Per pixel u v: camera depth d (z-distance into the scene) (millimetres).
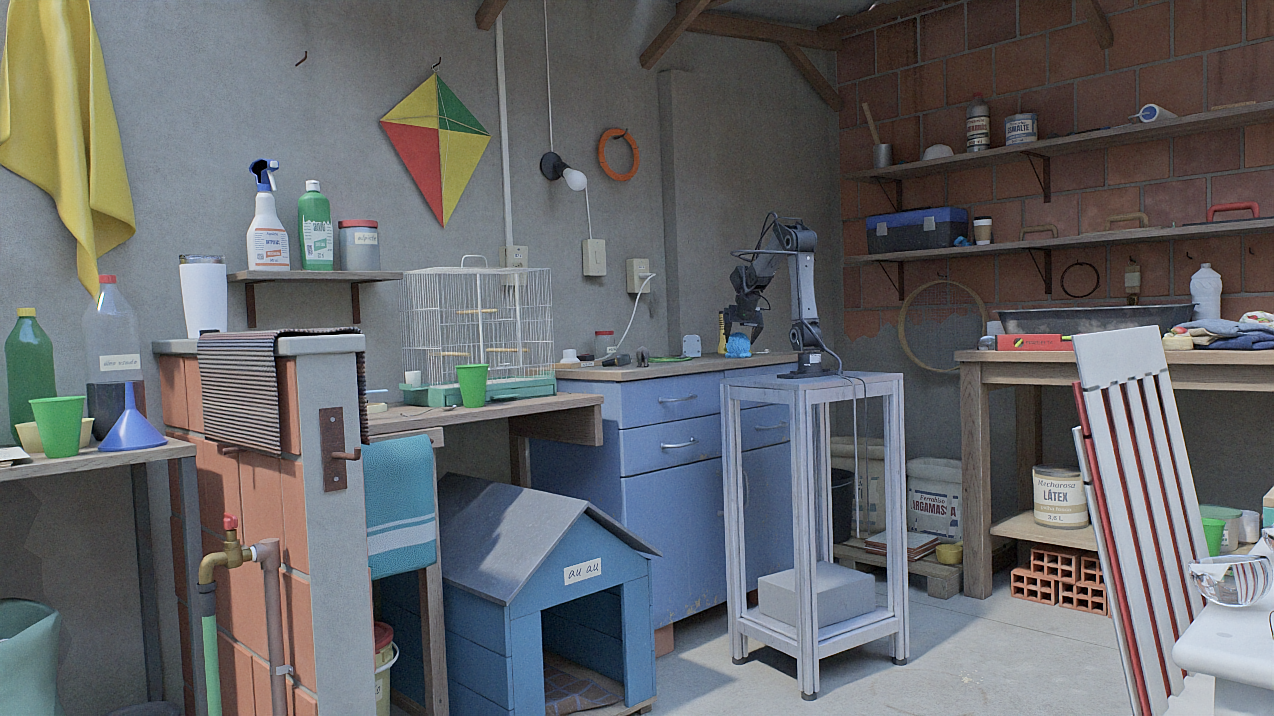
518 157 2614
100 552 1851
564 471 2530
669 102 3003
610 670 2252
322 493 1399
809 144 3691
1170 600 1062
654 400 2417
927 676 2294
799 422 2130
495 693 1871
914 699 2163
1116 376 1042
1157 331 1191
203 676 1630
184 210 1962
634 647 2087
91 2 1828
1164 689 967
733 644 2424
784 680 2304
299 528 1399
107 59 1850
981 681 2250
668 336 3084
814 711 2121
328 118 2196
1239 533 2576
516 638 1846
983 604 2820
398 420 1878
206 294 1762
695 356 2856
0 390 1727
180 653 1966
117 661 1877
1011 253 3258
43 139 1756
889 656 2434
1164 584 1058
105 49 1847
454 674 2000
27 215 1755
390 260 2322
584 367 2575
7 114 1653
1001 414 3315
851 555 3136
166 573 1944
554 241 2717
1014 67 3199
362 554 1449
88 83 1821
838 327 3825
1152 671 951
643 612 2107
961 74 3348
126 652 1889
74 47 1797
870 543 3138
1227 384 2329
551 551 1908
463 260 2482
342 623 1426
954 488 3185
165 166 1934
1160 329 2494
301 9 2145
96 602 1847
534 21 2654
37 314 1769
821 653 2190
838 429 3860
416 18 2368
